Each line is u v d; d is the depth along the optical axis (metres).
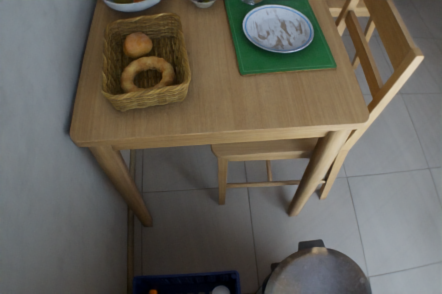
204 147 1.610
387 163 1.578
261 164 1.570
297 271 0.853
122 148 0.872
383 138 1.646
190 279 1.227
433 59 1.937
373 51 1.942
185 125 0.775
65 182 0.769
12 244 0.508
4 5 0.506
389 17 0.832
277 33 0.909
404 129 1.675
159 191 1.503
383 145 1.627
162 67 0.809
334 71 0.861
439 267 1.328
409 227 1.422
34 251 0.581
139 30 0.874
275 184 1.333
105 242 1.033
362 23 2.063
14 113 0.551
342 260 0.870
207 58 0.874
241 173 1.549
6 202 0.506
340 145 0.922
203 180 1.530
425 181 1.532
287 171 1.555
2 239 0.480
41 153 0.654
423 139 1.647
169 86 0.734
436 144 1.634
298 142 1.094
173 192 1.499
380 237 1.403
